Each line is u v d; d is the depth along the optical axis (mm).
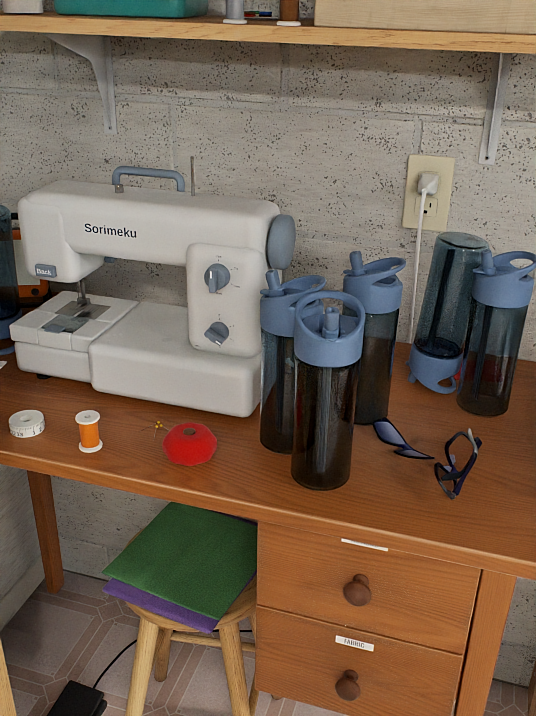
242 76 1148
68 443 954
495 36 817
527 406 1060
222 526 1238
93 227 980
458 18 831
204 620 1067
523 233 1126
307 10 1078
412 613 897
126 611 1683
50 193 996
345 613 930
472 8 823
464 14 827
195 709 1460
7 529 1600
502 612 868
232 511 865
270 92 1146
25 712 1447
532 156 1074
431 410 1045
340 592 917
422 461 933
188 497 876
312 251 1242
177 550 1184
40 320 1088
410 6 840
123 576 1130
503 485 892
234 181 1228
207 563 1159
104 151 1273
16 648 1584
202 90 1176
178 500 883
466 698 945
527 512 847
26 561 1695
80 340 1045
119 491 1621
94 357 1025
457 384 1115
